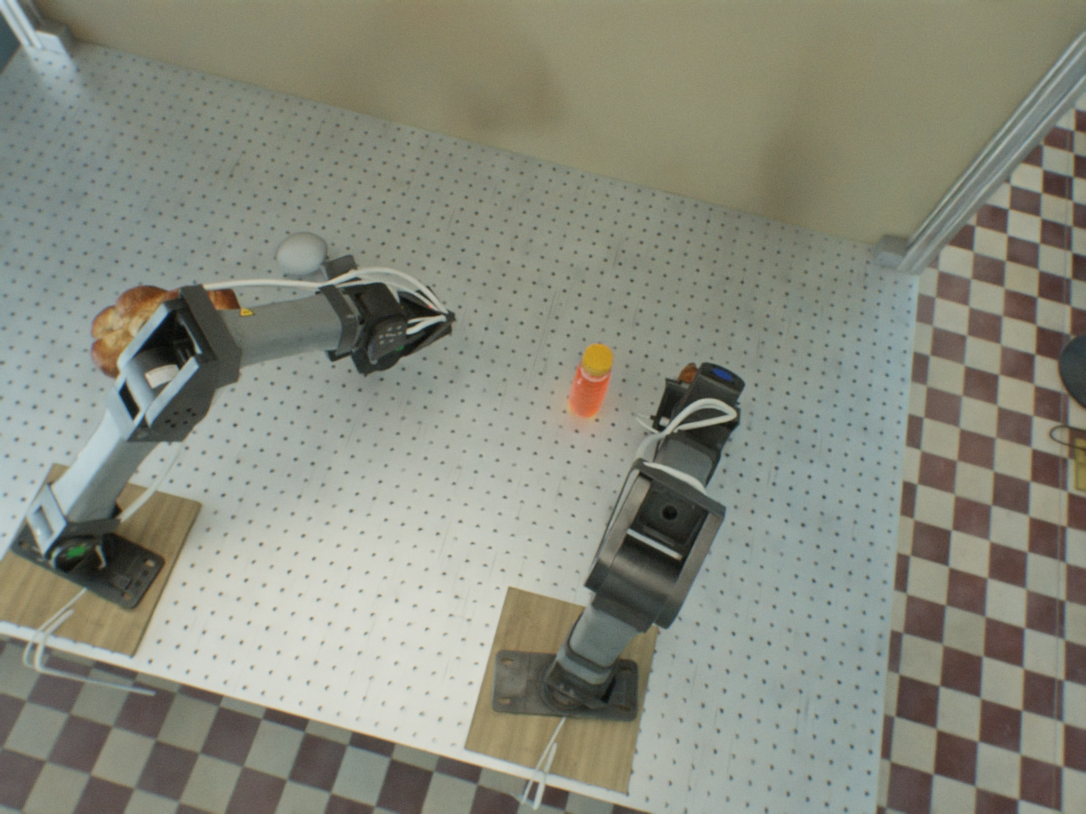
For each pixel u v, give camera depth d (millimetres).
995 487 2193
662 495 772
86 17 1388
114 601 1061
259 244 1311
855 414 1276
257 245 1310
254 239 1314
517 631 1096
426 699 1065
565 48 1196
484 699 1059
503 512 1171
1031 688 1992
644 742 1065
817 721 1093
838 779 1067
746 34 1100
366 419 1209
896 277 1384
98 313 1242
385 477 1177
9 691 1813
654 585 728
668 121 1271
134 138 1372
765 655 1121
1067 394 2323
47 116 1375
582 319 1304
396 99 1378
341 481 1170
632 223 1384
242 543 1125
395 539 1143
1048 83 1024
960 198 1211
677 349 1296
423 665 1081
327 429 1199
